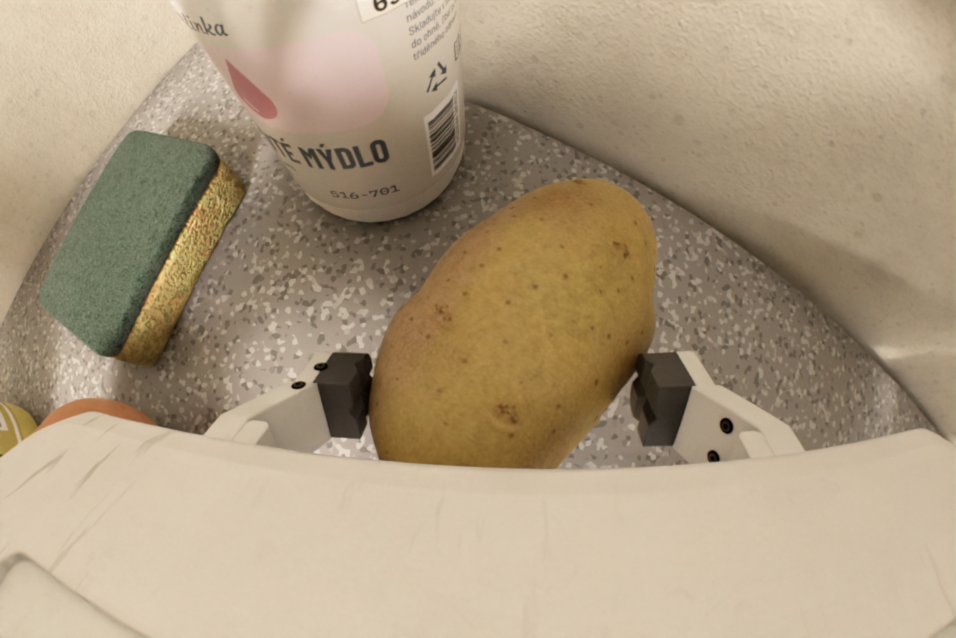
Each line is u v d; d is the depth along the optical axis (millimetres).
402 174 129
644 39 98
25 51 142
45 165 191
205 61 218
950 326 55
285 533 50
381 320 153
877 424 90
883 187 61
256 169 184
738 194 120
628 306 89
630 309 89
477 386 86
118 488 60
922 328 70
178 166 153
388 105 98
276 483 59
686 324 127
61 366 182
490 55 149
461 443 85
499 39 138
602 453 124
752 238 131
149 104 219
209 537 50
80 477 63
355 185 131
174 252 154
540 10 114
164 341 166
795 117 76
